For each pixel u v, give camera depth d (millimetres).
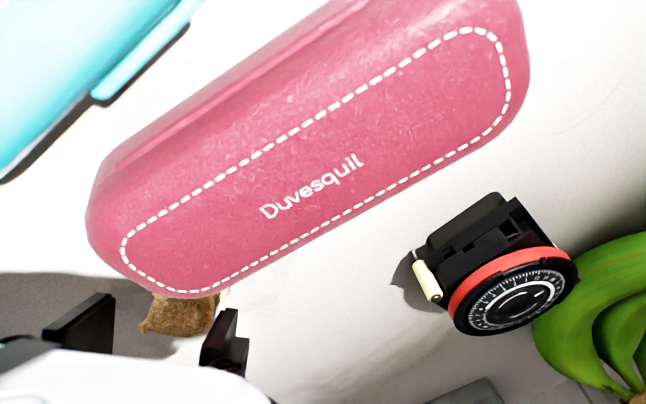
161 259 150
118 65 117
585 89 195
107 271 210
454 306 223
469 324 237
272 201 143
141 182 133
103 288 217
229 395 97
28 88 102
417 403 434
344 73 119
